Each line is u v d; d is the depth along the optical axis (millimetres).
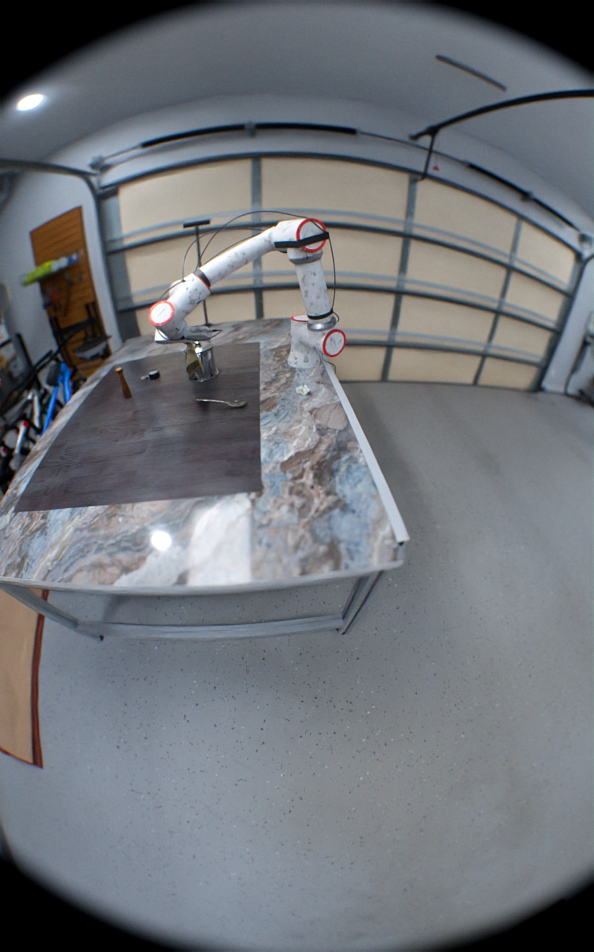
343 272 1907
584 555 1366
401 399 2550
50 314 1519
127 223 1227
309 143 1061
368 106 773
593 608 1089
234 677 982
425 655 1062
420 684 968
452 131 875
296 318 1045
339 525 621
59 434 837
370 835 467
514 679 916
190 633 920
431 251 1793
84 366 1945
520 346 2569
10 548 481
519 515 1624
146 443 796
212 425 861
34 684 691
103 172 815
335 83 531
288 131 958
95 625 857
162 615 1139
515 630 1095
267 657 1058
